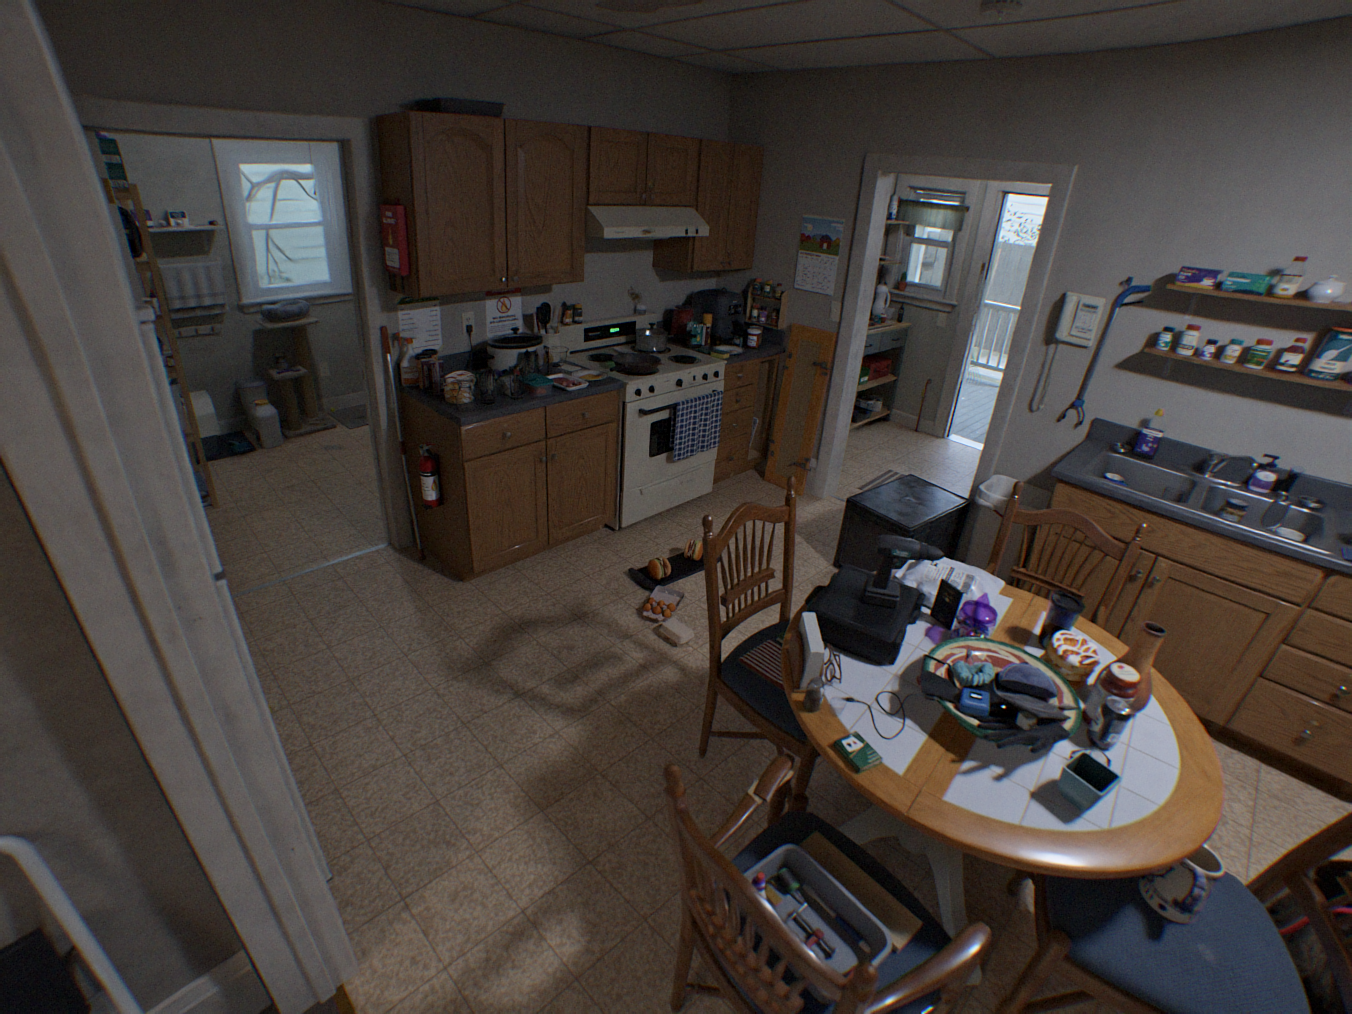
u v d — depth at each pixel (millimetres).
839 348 3822
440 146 2488
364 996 1502
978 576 1903
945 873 1704
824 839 1453
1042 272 2885
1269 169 2240
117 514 835
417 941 1633
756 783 1408
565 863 1882
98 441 790
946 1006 1307
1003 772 1342
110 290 752
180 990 1297
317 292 4836
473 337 3287
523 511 3143
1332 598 2006
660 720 2446
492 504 2996
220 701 1049
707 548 1880
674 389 3520
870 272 3632
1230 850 1973
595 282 3691
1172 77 2355
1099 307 2733
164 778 1023
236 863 1182
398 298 2931
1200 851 1298
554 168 2882
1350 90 2075
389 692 2479
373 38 2422
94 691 978
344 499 3889
